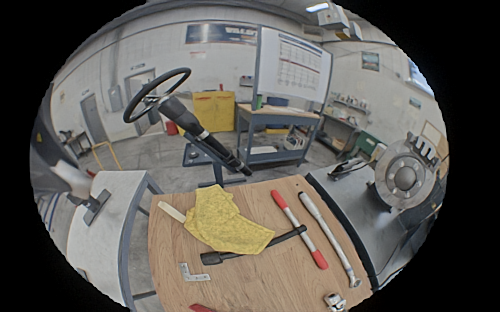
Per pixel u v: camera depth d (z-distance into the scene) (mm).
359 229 194
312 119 1134
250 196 348
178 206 298
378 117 1099
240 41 1430
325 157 2024
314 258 154
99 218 160
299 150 1478
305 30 791
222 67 1932
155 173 1472
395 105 587
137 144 2215
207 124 2503
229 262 173
